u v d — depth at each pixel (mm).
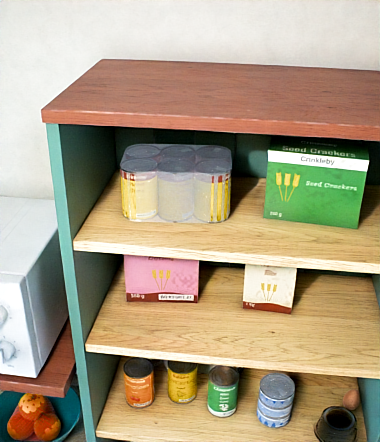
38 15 1211
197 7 1159
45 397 1561
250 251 1025
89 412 1280
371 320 1253
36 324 1169
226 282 1383
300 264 1013
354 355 1152
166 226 1105
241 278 1399
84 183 1106
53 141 954
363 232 1088
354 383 1456
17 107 1325
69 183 1016
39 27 1223
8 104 1324
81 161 1077
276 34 1164
